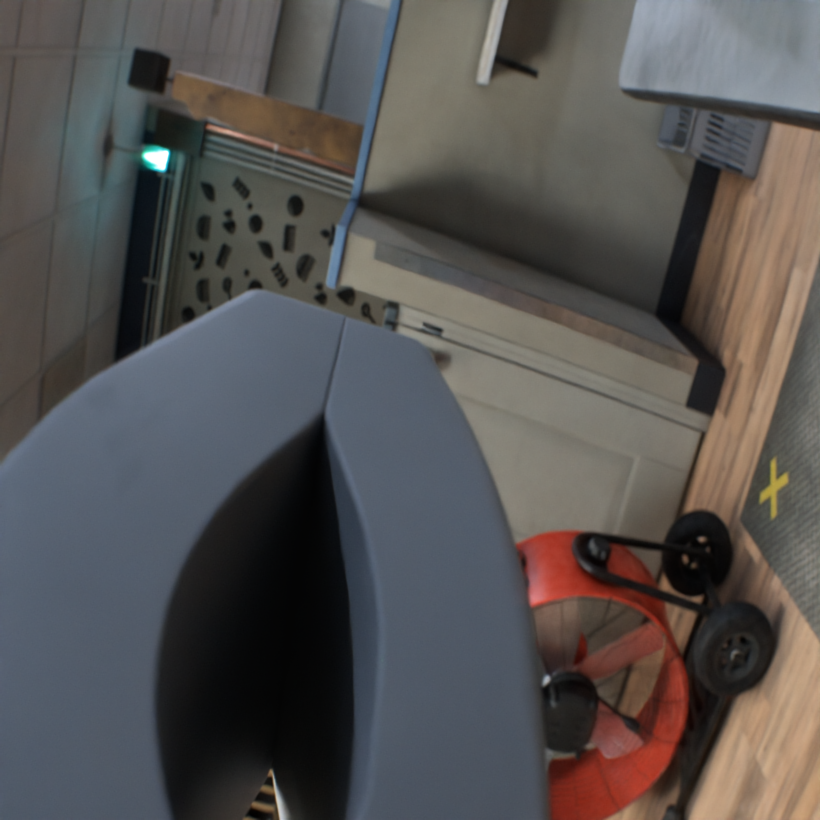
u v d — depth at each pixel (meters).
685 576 2.240
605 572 1.941
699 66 0.698
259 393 0.095
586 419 2.487
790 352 2.094
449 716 0.073
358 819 0.065
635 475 2.562
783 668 1.875
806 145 2.152
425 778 0.069
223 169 4.472
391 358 0.112
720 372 2.473
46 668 0.062
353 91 8.086
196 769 0.101
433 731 0.071
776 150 2.337
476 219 2.742
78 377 4.088
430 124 2.624
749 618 1.867
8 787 0.055
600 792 2.294
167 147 4.313
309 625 0.109
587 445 2.524
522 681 0.078
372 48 7.961
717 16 0.670
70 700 0.061
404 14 2.499
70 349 3.888
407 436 0.099
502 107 2.627
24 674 0.061
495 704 0.075
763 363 2.237
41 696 0.060
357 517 0.087
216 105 2.573
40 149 2.994
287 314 0.111
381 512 0.087
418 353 0.115
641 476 2.565
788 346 2.109
